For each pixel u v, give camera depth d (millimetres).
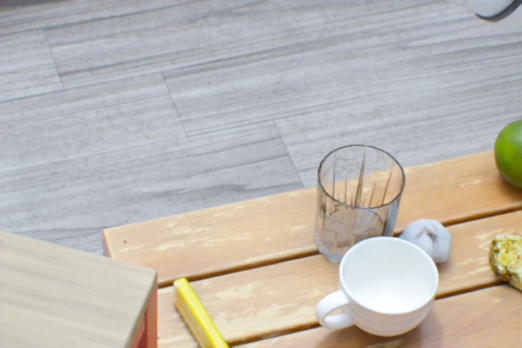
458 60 2407
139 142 2246
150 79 2341
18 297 1144
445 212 1537
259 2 2480
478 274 1482
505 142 1525
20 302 1141
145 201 2166
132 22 2430
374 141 2273
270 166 2226
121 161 2218
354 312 1385
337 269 1478
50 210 2145
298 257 1496
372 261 1443
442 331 1431
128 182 2190
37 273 1161
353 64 2388
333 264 1482
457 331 1432
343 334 1423
